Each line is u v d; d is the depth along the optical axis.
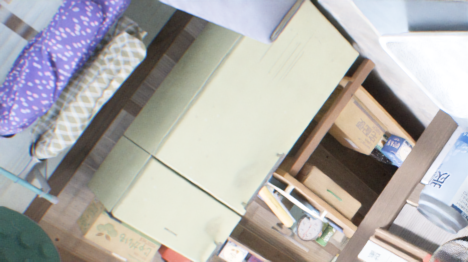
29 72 2.232
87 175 3.028
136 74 3.022
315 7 2.843
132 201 2.592
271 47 2.769
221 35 2.878
